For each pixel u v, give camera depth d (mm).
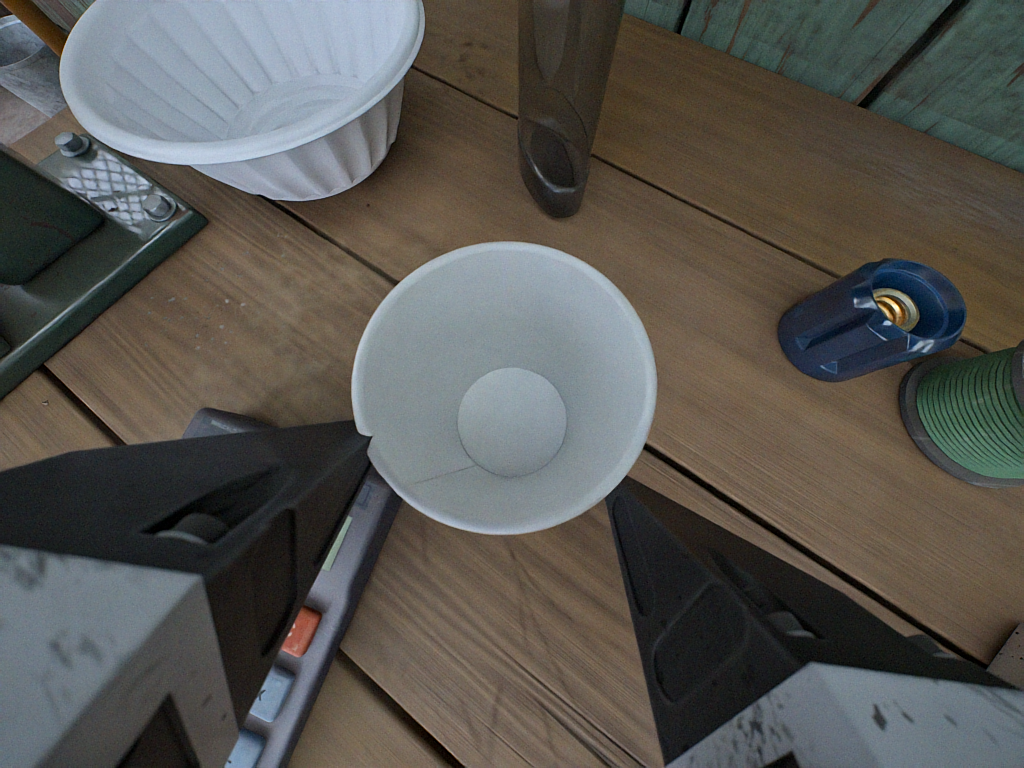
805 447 167
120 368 182
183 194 219
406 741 133
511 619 146
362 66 218
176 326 190
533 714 135
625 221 211
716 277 198
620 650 142
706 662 54
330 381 179
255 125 222
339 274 200
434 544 155
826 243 205
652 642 66
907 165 224
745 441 168
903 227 208
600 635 144
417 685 139
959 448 155
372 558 143
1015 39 192
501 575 151
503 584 150
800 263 200
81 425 173
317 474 55
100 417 174
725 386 177
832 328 157
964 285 195
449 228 210
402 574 151
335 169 176
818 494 161
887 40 219
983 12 191
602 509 159
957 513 158
